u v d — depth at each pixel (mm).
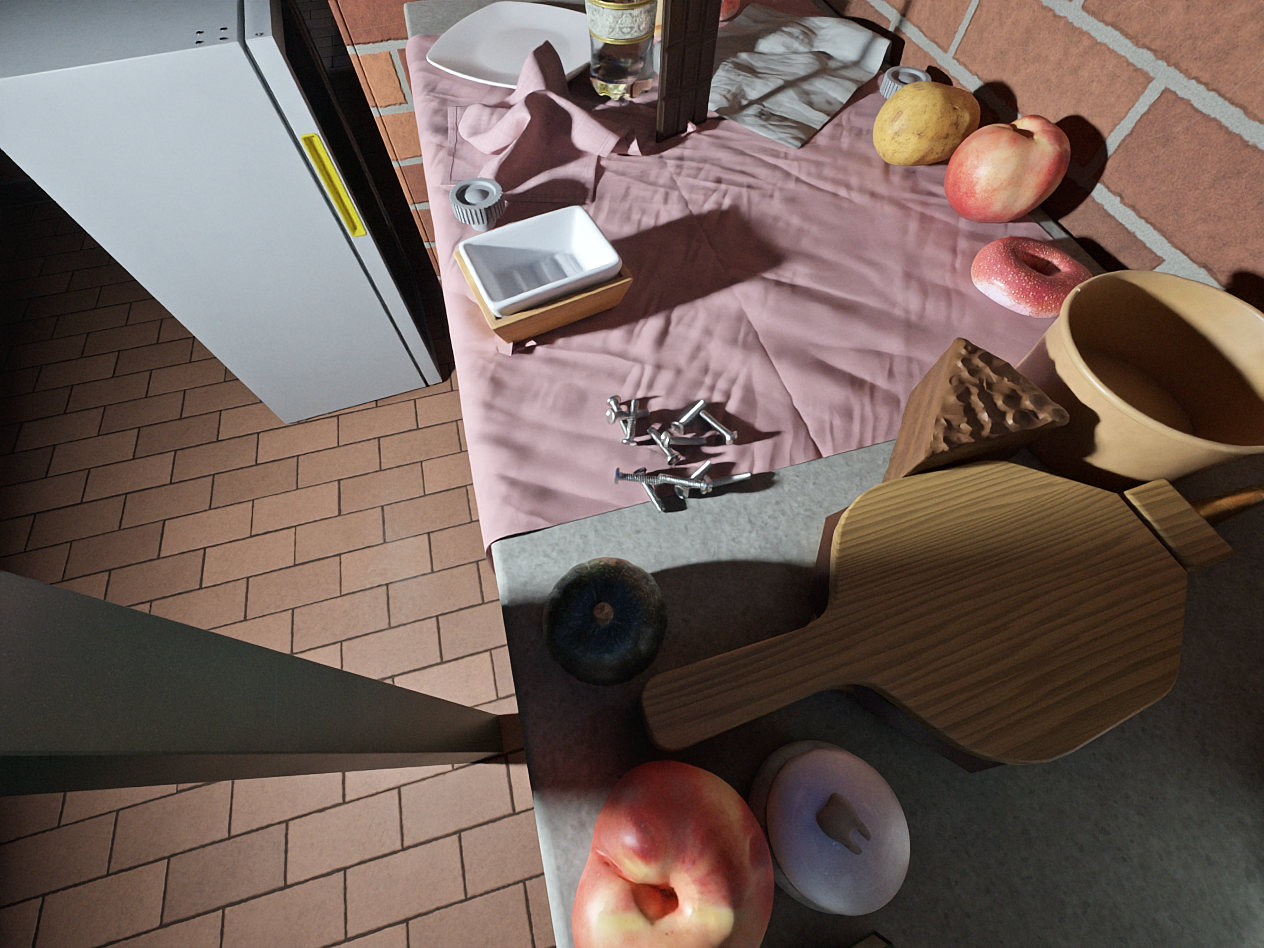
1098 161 466
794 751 267
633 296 460
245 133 881
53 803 1044
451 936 943
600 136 530
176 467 1415
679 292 462
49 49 775
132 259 983
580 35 672
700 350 429
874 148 567
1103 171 464
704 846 205
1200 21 382
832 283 467
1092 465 351
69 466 1418
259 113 865
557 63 586
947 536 308
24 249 1844
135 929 950
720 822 213
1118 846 269
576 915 212
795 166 551
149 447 1446
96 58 761
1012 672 272
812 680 270
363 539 1313
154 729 283
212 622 1215
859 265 478
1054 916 255
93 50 773
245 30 802
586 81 637
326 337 1271
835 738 293
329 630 1205
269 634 1201
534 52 560
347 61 2482
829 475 374
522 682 308
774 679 271
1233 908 257
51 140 806
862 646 278
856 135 579
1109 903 258
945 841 270
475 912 960
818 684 269
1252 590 333
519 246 438
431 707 719
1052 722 260
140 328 1661
